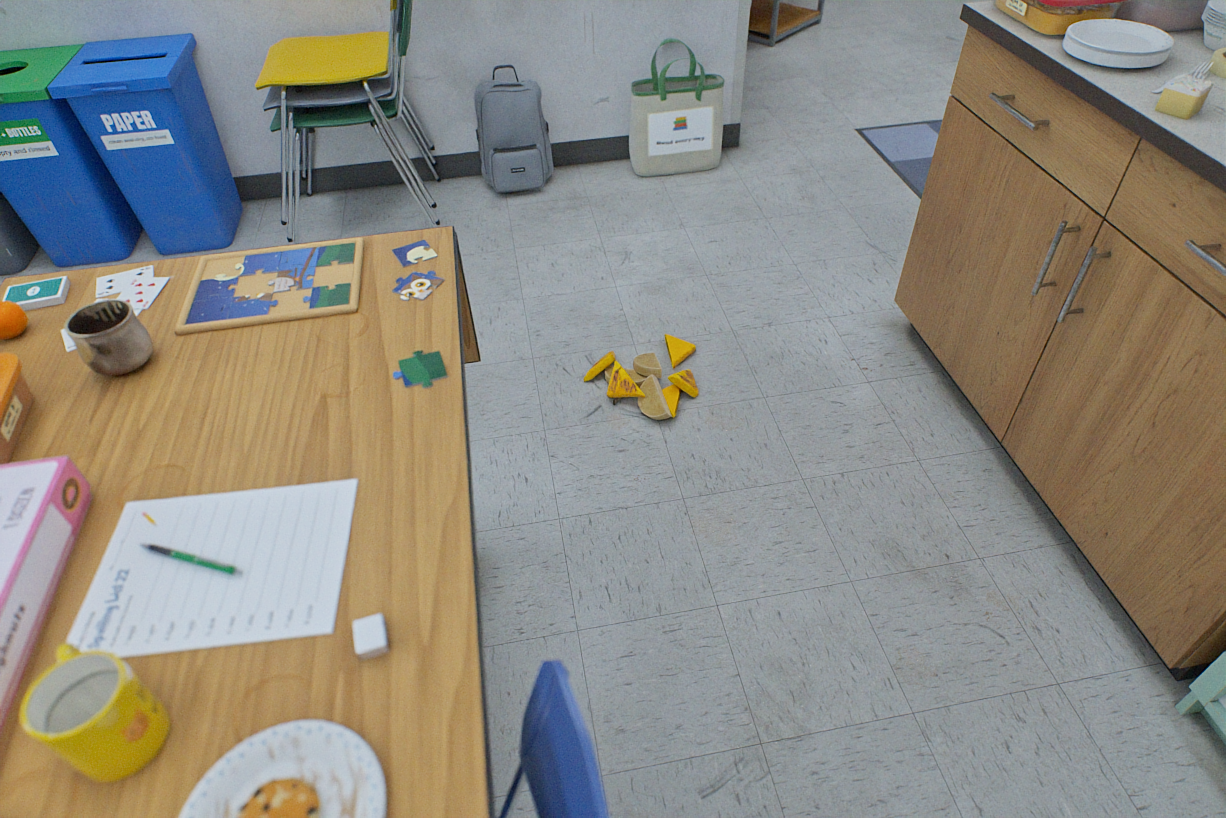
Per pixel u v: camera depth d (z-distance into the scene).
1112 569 1.559
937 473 1.930
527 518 1.861
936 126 3.324
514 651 1.612
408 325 1.198
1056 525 1.807
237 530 0.918
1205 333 1.268
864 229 2.749
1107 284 1.461
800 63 3.871
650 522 1.843
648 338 2.341
